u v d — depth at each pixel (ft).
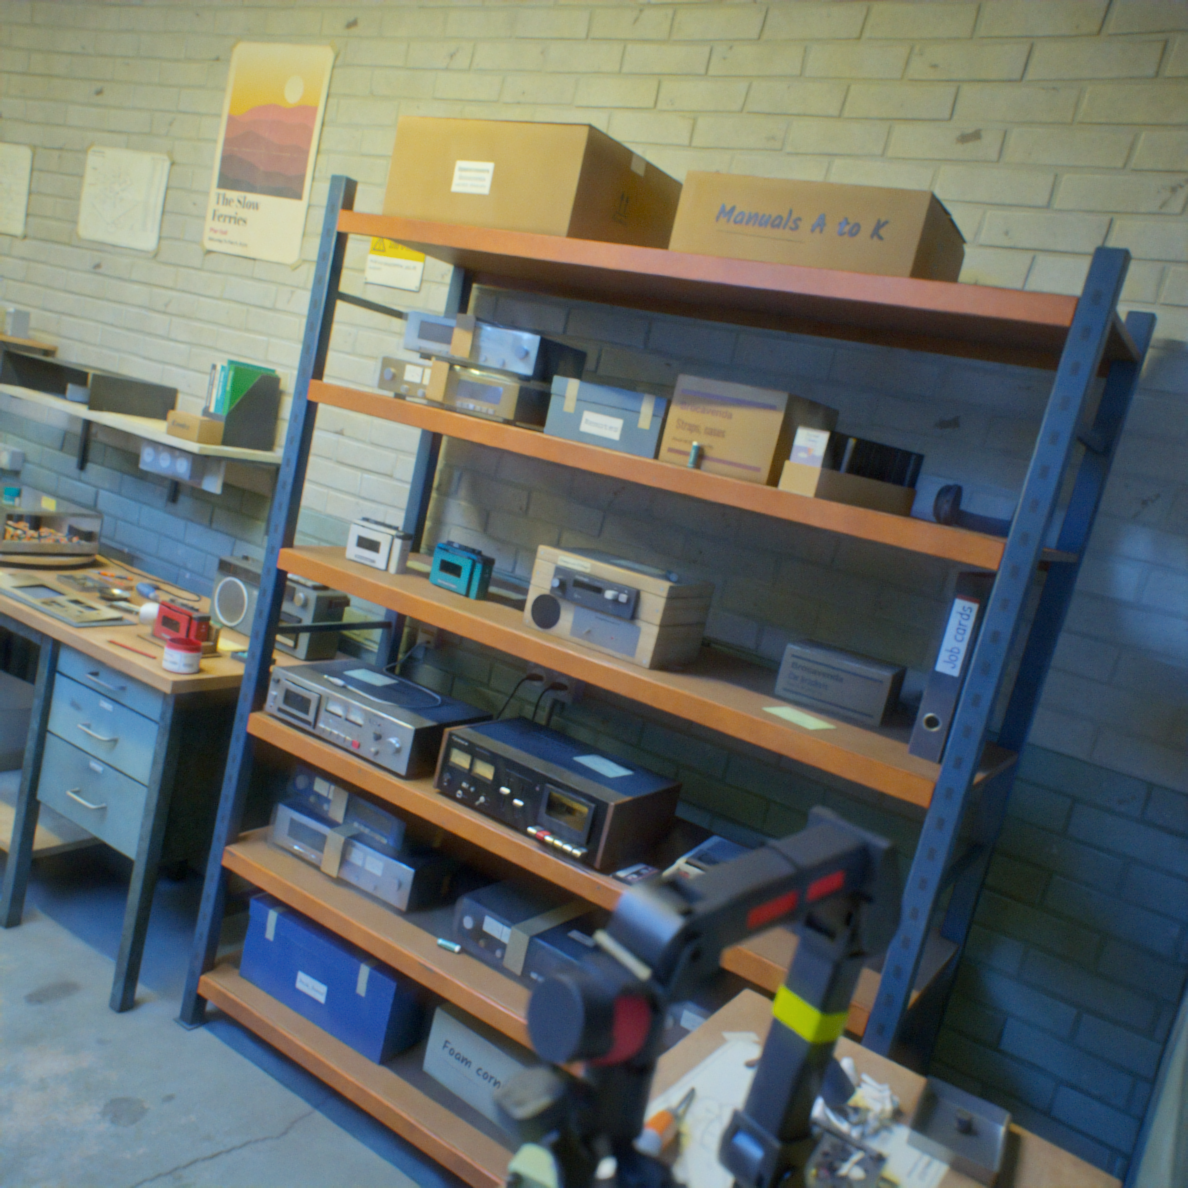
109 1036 8.101
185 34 10.743
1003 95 6.715
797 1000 3.301
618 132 8.156
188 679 7.963
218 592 9.666
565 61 8.397
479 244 6.805
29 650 12.002
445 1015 7.632
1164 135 6.260
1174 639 6.249
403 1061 7.813
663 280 6.920
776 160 7.498
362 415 9.598
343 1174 7.229
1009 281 6.700
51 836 9.609
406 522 9.002
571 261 6.444
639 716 8.143
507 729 7.447
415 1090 7.522
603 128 8.227
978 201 6.793
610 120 8.206
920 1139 4.201
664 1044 6.727
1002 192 6.716
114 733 8.483
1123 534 6.384
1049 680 6.605
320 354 7.630
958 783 5.296
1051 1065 6.635
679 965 2.652
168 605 8.675
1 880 9.926
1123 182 6.368
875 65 7.129
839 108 7.256
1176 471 6.233
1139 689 6.353
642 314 8.079
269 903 8.315
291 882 7.839
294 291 10.007
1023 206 6.660
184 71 10.748
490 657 8.886
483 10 8.821
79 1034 8.055
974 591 5.623
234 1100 7.704
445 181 7.205
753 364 7.602
